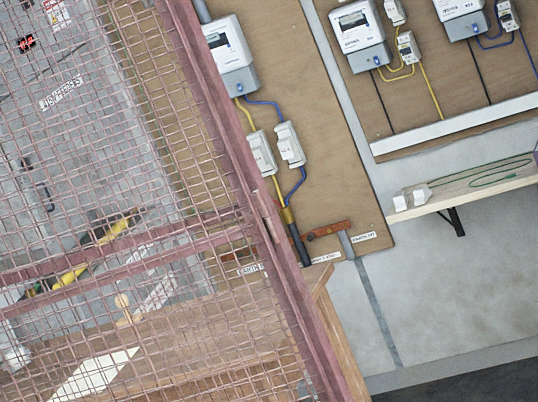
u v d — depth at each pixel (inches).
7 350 149.50
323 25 174.86
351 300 187.72
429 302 184.87
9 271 116.13
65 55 158.70
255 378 122.66
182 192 187.58
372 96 176.27
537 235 177.95
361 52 172.66
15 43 150.23
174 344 130.21
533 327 182.23
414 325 186.53
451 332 185.48
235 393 123.69
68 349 140.81
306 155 181.21
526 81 170.56
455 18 168.27
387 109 176.32
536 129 173.44
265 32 177.13
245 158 111.91
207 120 110.67
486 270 181.31
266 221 112.67
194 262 191.59
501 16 165.53
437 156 177.92
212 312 134.36
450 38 169.19
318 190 182.39
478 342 184.95
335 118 178.51
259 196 112.21
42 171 148.42
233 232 113.03
